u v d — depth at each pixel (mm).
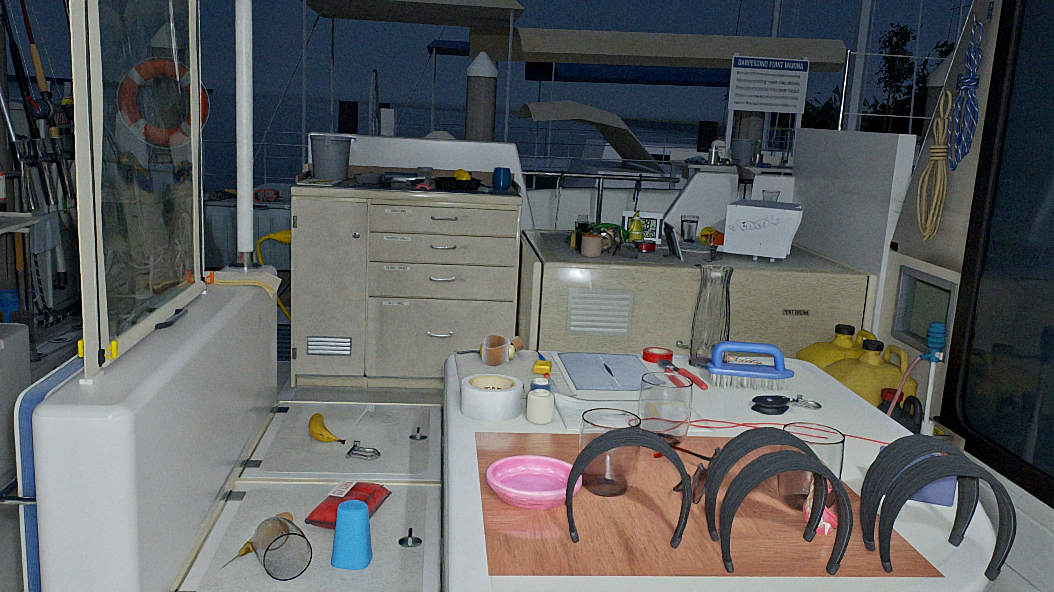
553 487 1180
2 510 2600
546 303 3403
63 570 1211
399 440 2078
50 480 1185
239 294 1896
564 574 977
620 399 1591
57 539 1202
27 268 3436
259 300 2033
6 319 3583
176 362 1415
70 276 4841
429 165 4198
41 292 4418
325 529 1628
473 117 6787
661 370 1788
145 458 1260
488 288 3823
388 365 3850
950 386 2952
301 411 2234
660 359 1819
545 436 1388
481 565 989
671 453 1018
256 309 2002
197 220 1828
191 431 1497
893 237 3440
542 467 1222
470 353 1827
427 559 1544
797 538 1092
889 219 3449
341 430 2120
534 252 3604
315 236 3713
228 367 1750
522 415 1480
